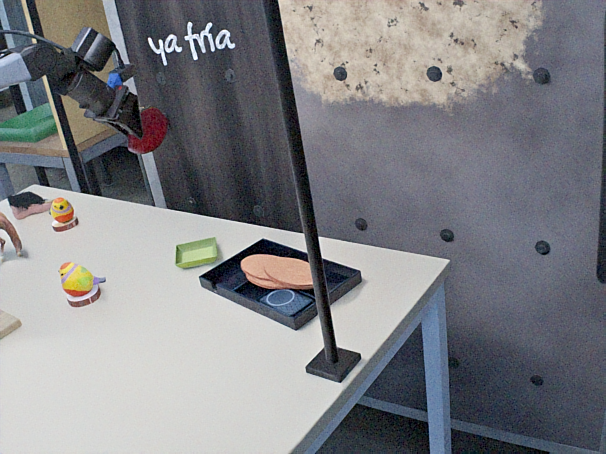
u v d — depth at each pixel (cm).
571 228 114.1
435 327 114.4
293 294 105.0
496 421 145.6
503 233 122.4
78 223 153.6
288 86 72.0
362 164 132.9
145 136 131.3
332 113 131.0
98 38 115.1
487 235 124.6
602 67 98.1
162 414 86.5
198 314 108.5
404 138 124.7
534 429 140.5
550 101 105.6
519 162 114.0
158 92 154.8
